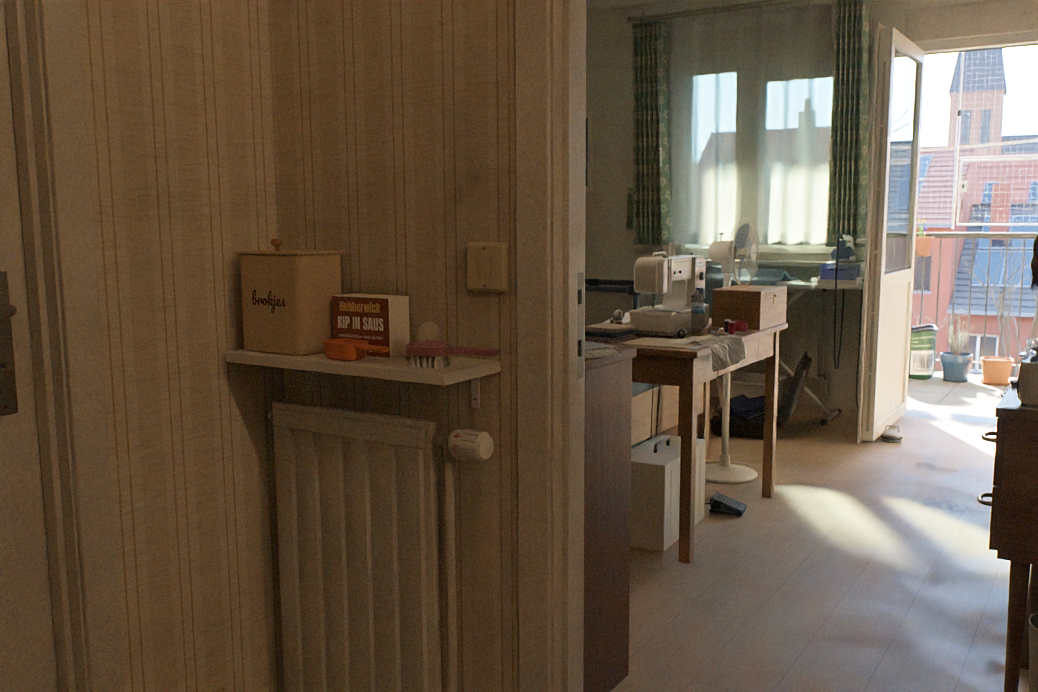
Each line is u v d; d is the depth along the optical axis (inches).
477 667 65.36
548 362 58.88
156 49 60.71
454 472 64.35
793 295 218.76
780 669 98.53
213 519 67.29
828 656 101.37
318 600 68.02
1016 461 82.39
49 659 60.03
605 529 79.04
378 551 64.71
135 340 60.92
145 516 62.50
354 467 64.54
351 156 65.80
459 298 62.35
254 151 68.07
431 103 61.64
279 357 63.36
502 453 62.03
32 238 56.01
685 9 239.75
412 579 62.97
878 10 215.77
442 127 61.41
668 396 167.34
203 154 64.36
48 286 56.55
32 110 55.26
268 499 71.59
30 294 56.83
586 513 75.93
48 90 54.49
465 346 62.57
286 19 67.46
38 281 56.32
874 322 190.56
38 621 59.22
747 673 97.71
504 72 58.44
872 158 186.09
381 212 64.98
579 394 62.26
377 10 63.06
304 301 63.26
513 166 58.92
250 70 67.25
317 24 65.98
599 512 77.88
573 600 62.58
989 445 193.42
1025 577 84.01
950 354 271.82
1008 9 201.58
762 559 130.07
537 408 59.59
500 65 58.53
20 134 55.38
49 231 55.82
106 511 59.49
